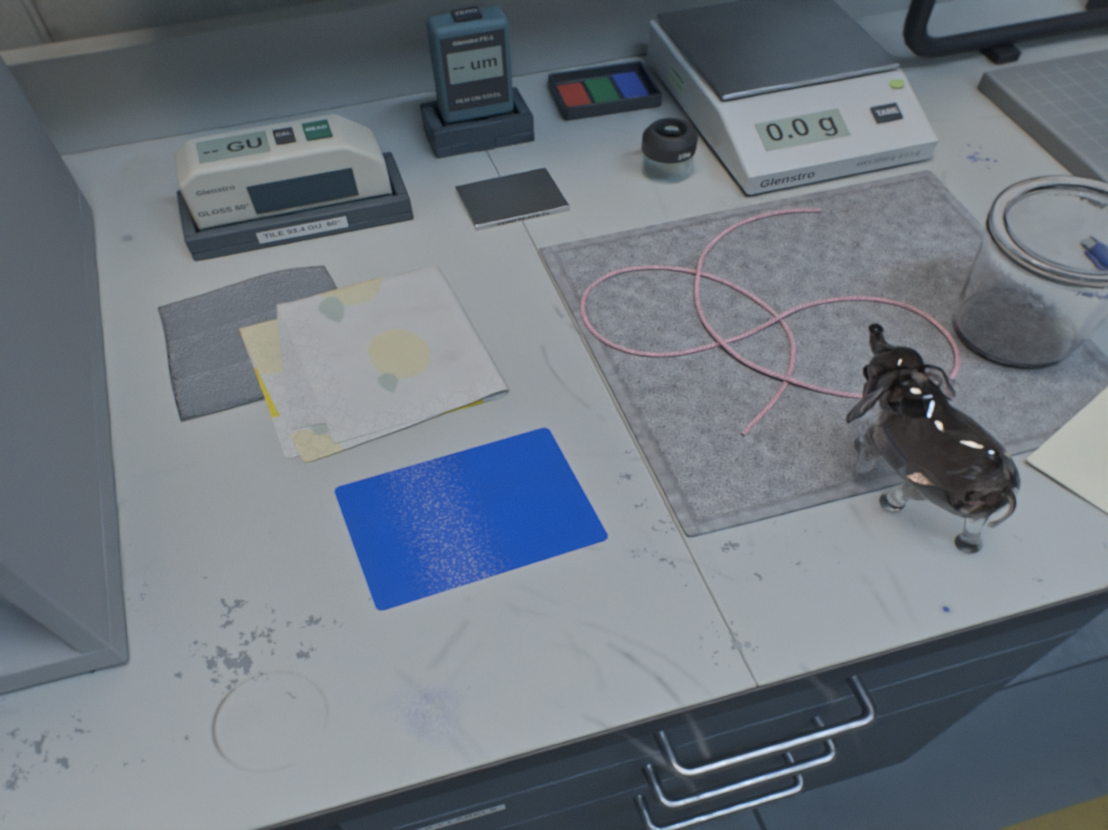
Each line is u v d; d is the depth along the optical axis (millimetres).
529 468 633
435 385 674
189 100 842
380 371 683
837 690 702
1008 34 901
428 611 571
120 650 542
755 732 749
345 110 888
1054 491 615
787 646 553
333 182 746
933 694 827
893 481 617
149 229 790
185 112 851
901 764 1365
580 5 871
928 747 1379
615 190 810
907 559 587
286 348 697
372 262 760
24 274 577
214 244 753
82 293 692
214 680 547
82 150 854
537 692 539
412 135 863
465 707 534
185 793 508
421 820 687
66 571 498
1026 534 596
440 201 805
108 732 529
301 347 696
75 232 724
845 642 554
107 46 785
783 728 767
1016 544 592
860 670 568
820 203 788
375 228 785
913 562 586
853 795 1339
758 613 566
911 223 771
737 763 631
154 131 858
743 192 805
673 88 873
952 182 808
